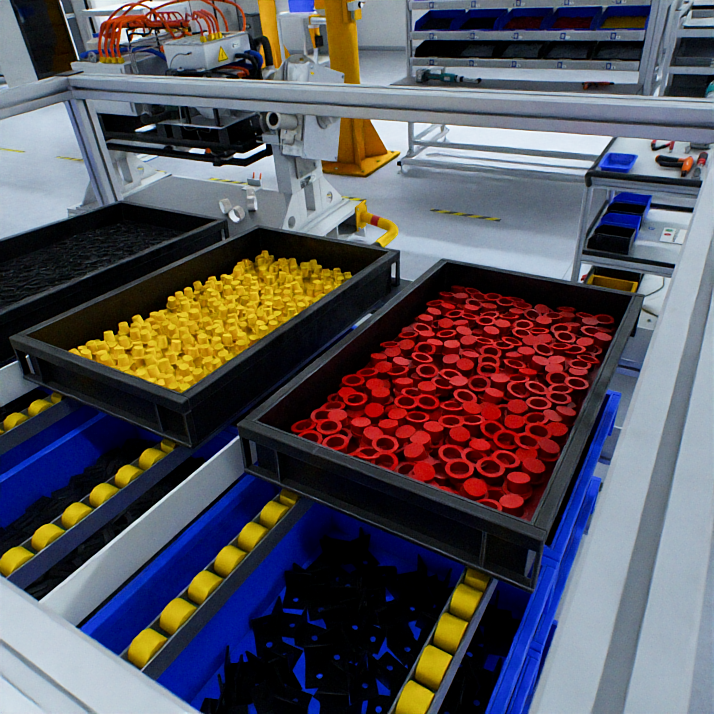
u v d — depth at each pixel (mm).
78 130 1229
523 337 779
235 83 974
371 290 952
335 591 694
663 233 2608
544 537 452
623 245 2470
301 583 717
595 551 217
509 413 649
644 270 2429
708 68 3736
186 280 977
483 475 555
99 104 3537
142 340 833
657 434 262
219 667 641
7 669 211
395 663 638
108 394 709
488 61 4363
